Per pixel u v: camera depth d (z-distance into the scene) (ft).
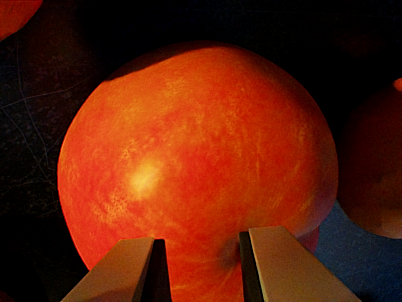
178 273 0.471
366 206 0.710
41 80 0.586
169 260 0.461
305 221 0.492
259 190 0.455
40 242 0.704
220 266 0.479
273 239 0.321
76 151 0.495
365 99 0.736
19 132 0.610
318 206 0.493
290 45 0.682
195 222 0.446
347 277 1.015
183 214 0.443
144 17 0.591
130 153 0.454
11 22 0.404
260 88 0.473
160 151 0.444
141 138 0.453
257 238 0.326
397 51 0.755
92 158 0.477
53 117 0.615
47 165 0.646
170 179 0.439
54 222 0.695
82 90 0.610
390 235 0.737
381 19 0.714
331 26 0.690
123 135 0.463
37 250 0.710
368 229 0.750
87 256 0.506
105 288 0.266
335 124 0.787
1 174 0.630
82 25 0.570
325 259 0.958
